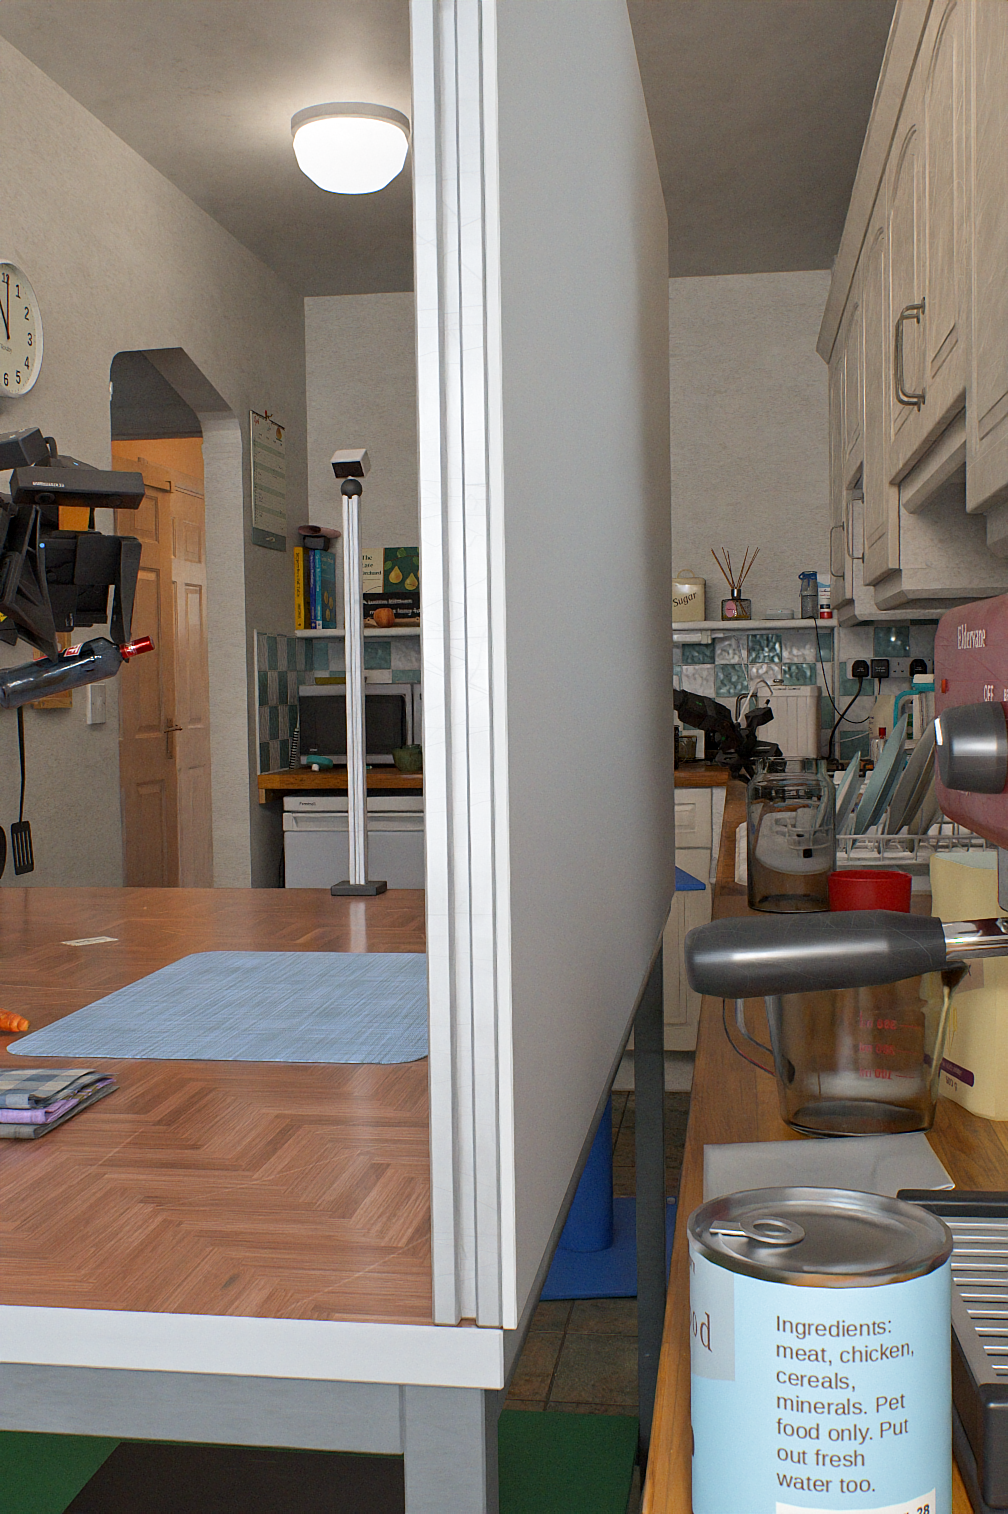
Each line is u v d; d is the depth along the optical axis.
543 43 0.802
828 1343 0.431
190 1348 0.696
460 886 0.676
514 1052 0.675
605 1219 3.269
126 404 5.281
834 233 4.505
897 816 2.127
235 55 3.155
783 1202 0.499
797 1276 0.431
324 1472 1.721
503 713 0.663
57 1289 0.727
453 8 0.661
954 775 0.511
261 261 4.695
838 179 4.011
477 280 0.658
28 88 3.157
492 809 0.666
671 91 3.387
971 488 1.859
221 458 4.498
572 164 0.929
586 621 0.982
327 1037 1.222
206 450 4.497
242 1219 0.817
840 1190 0.499
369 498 5.152
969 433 1.871
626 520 1.301
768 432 4.957
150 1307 0.704
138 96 3.368
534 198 0.763
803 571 4.958
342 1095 1.058
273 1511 1.642
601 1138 3.257
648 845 1.530
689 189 4.074
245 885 4.538
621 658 1.239
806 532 4.952
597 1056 1.024
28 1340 0.708
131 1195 0.858
